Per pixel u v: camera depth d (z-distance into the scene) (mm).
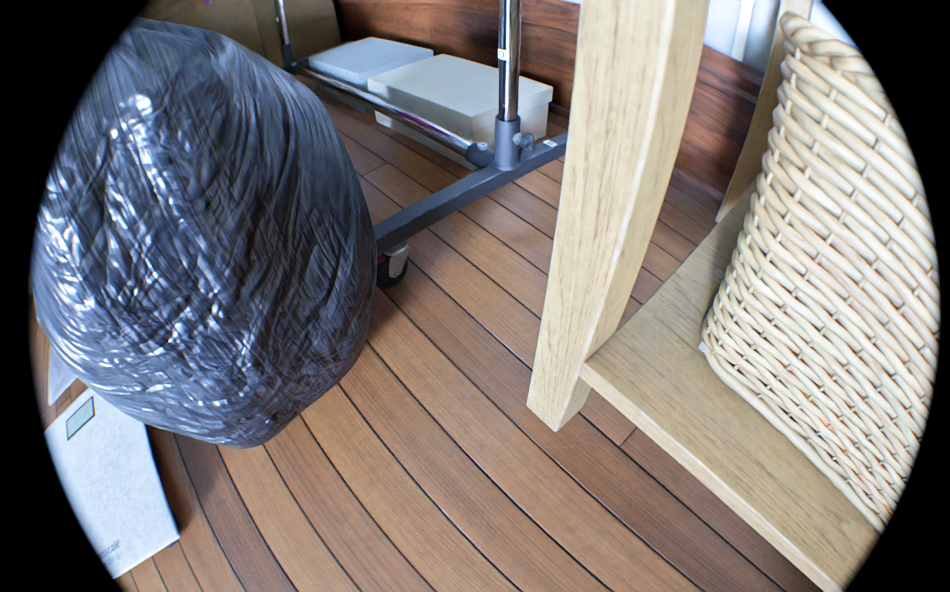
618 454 390
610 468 381
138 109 145
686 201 649
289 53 920
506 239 580
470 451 397
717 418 263
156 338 209
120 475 315
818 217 149
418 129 635
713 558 309
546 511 357
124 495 300
